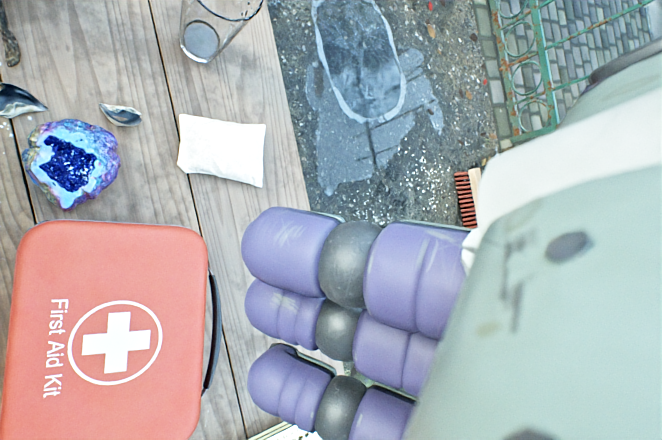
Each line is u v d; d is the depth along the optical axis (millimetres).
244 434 534
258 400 79
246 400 538
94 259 388
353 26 1636
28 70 439
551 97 1841
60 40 456
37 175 398
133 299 404
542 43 1828
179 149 516
